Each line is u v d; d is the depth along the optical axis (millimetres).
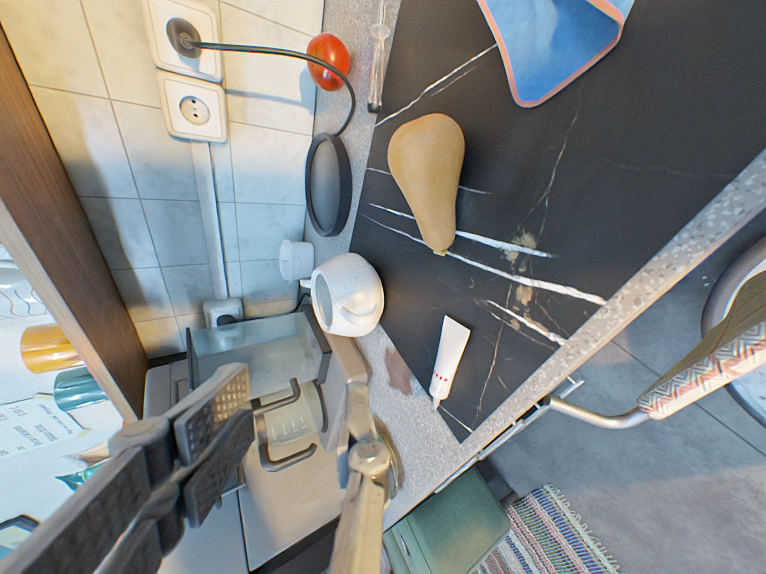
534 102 191
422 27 268
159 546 86
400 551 1555
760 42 115
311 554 520
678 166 139
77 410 699
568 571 1147
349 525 70
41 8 318
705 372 203
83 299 403
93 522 64
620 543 974
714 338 280
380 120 347
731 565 753
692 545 814
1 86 297
